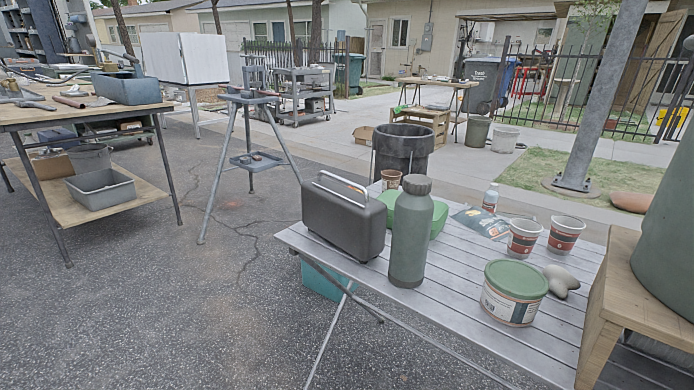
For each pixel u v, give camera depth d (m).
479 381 1.281
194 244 2.102
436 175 3.315
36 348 1.377
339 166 3.522
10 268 1.848
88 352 1.364
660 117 5.712
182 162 3.523
